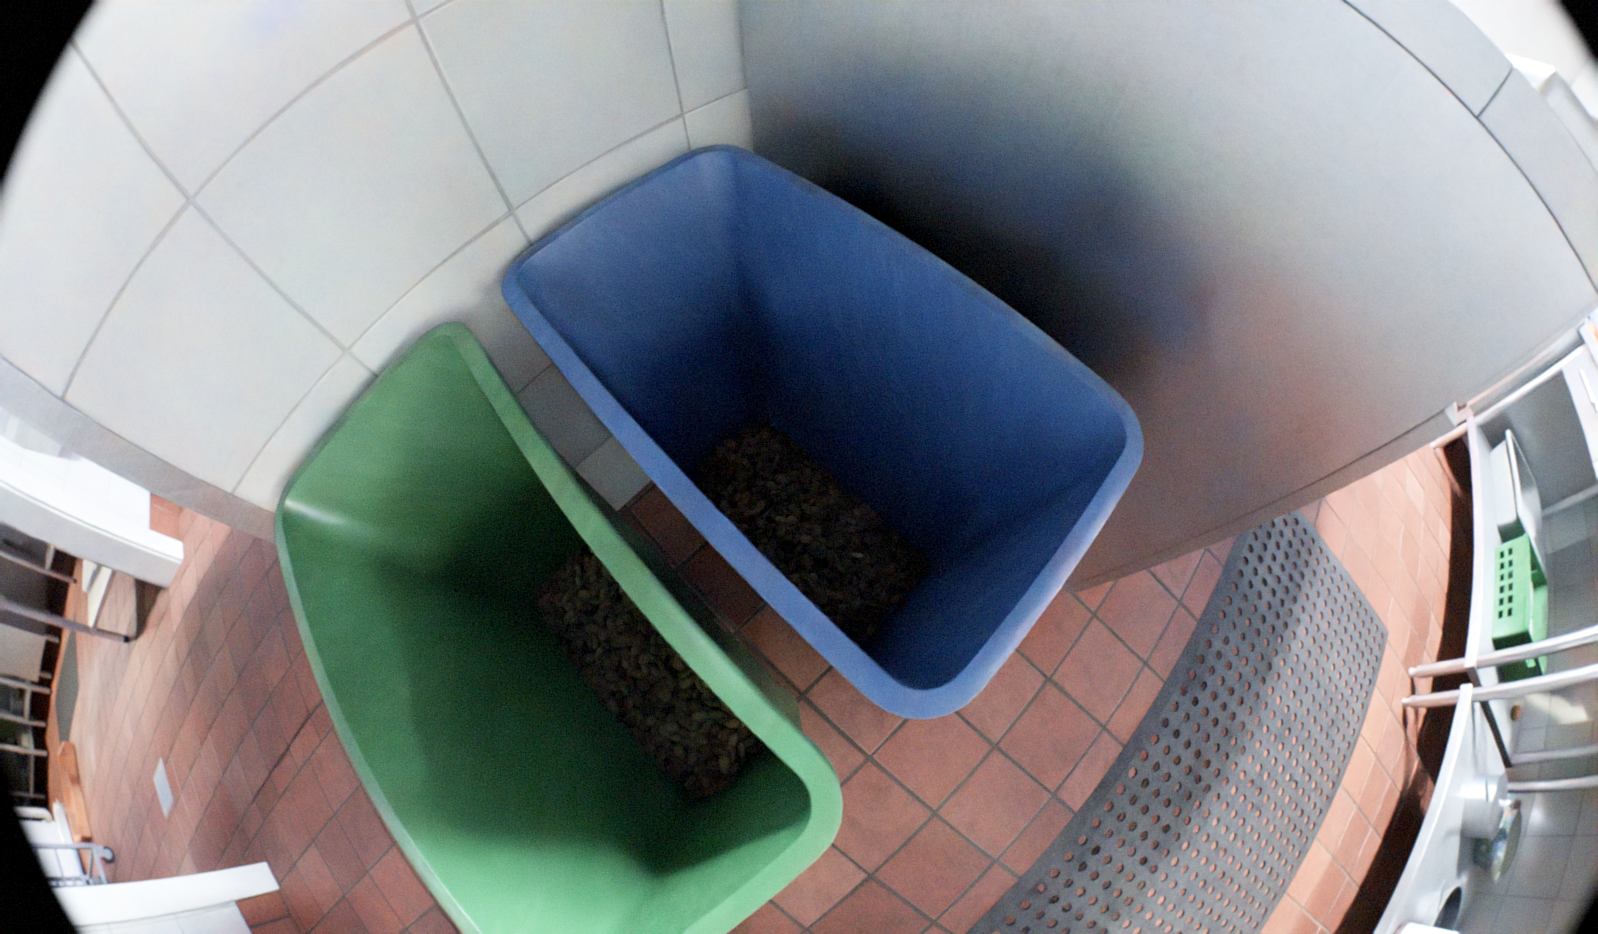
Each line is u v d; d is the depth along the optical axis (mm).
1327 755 667
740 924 605
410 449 374
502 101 262
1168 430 361
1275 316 222
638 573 264
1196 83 163
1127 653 792
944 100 294
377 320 304
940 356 425
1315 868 555
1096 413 330
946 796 703
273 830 508
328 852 531
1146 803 673
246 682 647
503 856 245
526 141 306
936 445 536
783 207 426
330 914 459
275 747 603
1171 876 606
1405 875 336
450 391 378
